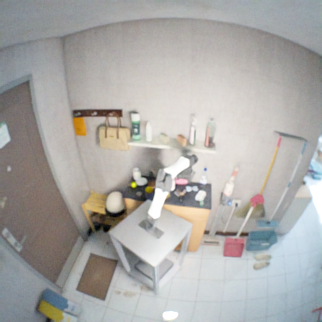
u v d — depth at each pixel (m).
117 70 1.356
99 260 1.909
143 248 1.160
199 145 1.497
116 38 1.195
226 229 2.140
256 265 1.693
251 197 1.780
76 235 1.916
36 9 0.343
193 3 0.618
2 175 0.893
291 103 1.162
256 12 0.530
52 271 1.373
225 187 1.629
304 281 1.263
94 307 1.353
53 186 1.518
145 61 1.278
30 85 1.034
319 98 1.026
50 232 1.442
